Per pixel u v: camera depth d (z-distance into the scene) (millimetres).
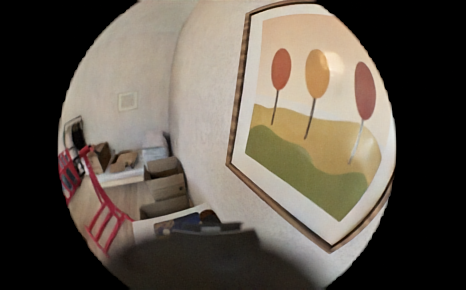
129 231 710
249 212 299
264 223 248
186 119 725
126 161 1304
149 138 1501
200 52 419
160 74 1558
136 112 1603
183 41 775
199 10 373
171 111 1505
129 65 1021
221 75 308
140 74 1292
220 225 106
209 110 410
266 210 239
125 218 809
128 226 767
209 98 397
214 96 364
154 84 1590
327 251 67
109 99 1050
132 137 1736
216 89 346
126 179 1212
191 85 567
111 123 1280
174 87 1158
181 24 942
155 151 1530
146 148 1365
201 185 662
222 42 264
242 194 317
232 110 295
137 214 1015
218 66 312
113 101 1140
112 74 840
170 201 1003
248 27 150
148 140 1461
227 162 329
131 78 1205
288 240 176
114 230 508
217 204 500
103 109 1021
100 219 500
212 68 346
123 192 1222
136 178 1335
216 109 366
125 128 1557
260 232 263
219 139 379
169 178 918
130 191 1316
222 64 292
